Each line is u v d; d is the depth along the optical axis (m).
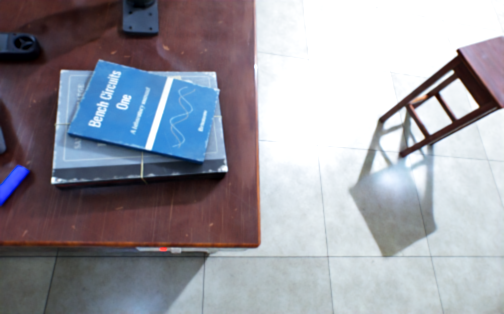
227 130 0.597
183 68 0.626
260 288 1.348
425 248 1.609
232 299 1.305
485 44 1.349
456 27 2.387
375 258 1.524
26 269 1.177
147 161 0.499
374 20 2.192
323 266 1.449
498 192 1.866
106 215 0.491
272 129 1.660
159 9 0.668
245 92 0.639
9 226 0.455
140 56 0.613
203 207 0.532
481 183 1.862
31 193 0.478
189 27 0.669
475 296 1.574
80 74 0.528
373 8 2.239
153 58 0.619
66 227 0.472
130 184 0.513
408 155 1.811
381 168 1.732
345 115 1.811
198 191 0.540
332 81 1.886
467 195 1.803
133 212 0.502
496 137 2.039
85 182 0.471
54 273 1.192
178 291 1.269
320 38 1.999
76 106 0.506
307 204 1.546
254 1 0.745
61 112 0.496
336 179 1.638
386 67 2.042
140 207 0.508
